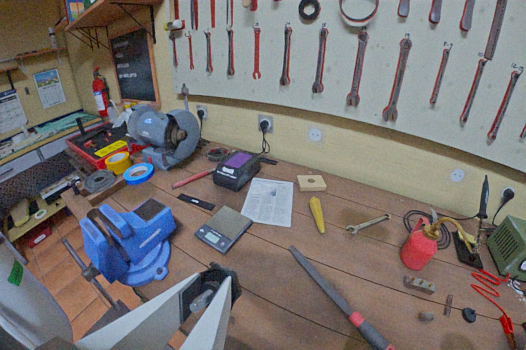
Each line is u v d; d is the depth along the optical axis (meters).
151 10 0.794
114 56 1.092
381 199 0.636
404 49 0.433
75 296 1.010
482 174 0.488
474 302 0.308
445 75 0.416
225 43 0.686
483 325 0.262
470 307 0.301
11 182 1.251
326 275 0.410
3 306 0.063
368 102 0.563
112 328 0.059
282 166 0.798
